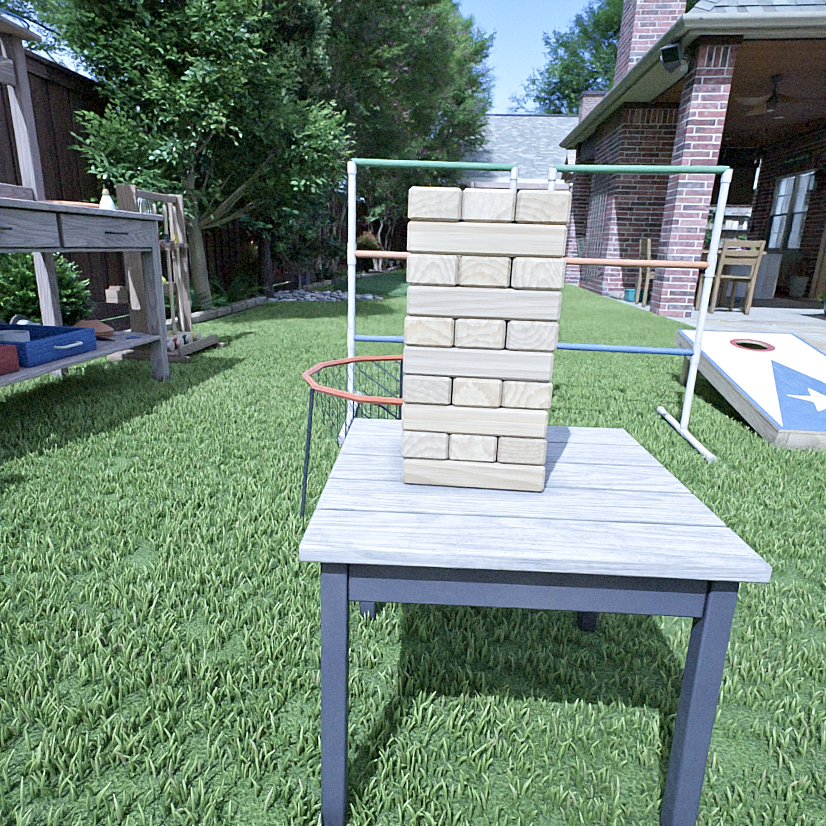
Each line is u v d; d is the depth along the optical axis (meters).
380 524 0.699
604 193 9.965
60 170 4.509
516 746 0.897
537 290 0.736
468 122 15.313
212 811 0.771
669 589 0.672
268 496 1.672
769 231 12.264
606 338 4.976
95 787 0.818
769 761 0.898
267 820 0.777
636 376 3.545
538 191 0.707
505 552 0.645
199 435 2.228
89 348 2.488
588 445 1.009
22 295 3.350
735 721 0.957
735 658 1.087
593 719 0.931
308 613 1.169
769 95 7.531
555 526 0.710
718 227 2.226
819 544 1.571
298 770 0.848
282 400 2.772
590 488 0.832
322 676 0.707
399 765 0.841
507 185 15.884
